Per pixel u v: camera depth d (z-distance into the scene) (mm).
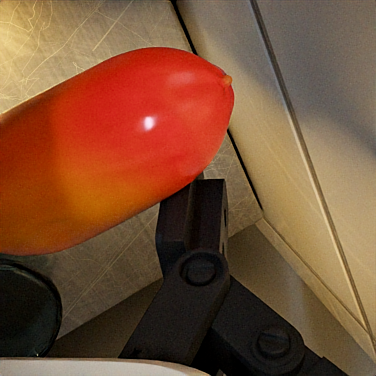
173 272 127
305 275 345
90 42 276
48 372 105
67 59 276
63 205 136
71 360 107
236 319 123
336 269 269
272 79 209
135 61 127
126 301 411
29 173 136
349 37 139
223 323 122
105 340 389
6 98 275
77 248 322
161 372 103
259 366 114
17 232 146
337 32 144
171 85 124
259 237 407
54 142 132
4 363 108
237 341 119
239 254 402
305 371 116
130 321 394
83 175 130
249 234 414
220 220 144
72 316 340
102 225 144
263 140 268
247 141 300
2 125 145
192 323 117
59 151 131
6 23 261
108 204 135
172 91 123
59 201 136
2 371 107
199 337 117
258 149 286
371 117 151
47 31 268
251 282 377
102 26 275
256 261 390
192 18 271
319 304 341
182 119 122
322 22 148
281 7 168
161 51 128
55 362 107
